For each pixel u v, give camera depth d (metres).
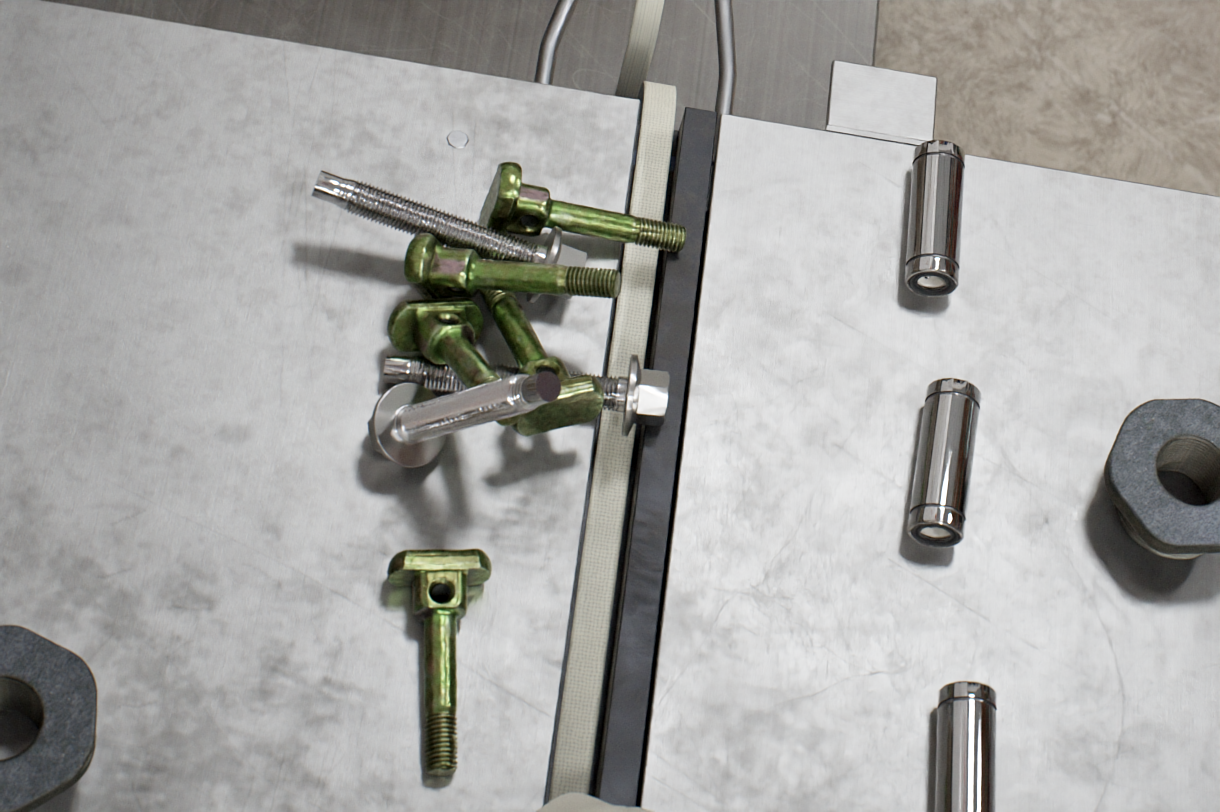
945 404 0.989
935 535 0.975
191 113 1.015
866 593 0.963
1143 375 1.033
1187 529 0.971
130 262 0.977
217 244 0.987
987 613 0.967
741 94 1.878
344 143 1.020
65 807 0.869
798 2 1.931
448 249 0.976
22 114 1.001
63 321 0.959
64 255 0.973
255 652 0.908
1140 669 0.967
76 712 0.859
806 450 0.988
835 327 1.019
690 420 0.986
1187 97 2.057
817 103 1.887
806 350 1.011
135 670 0.897
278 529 0.933
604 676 0.944
